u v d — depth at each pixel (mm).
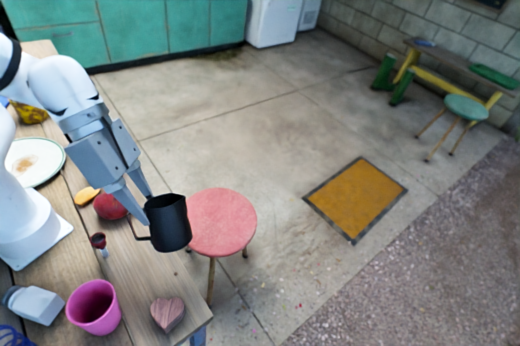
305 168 2018
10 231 585
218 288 1363
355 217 1770
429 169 2220
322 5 3850
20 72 449
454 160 2349
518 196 2167
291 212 1736
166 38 2556
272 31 3132
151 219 516
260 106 2461
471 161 2376
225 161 1946
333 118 2504
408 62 2989
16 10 1828
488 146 2572
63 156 819
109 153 460
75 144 424
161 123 2115
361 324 1353
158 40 2522
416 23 3040
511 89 2417
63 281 612
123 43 2357
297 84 2819
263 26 3010
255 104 2470
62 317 567
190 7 2513
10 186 538
